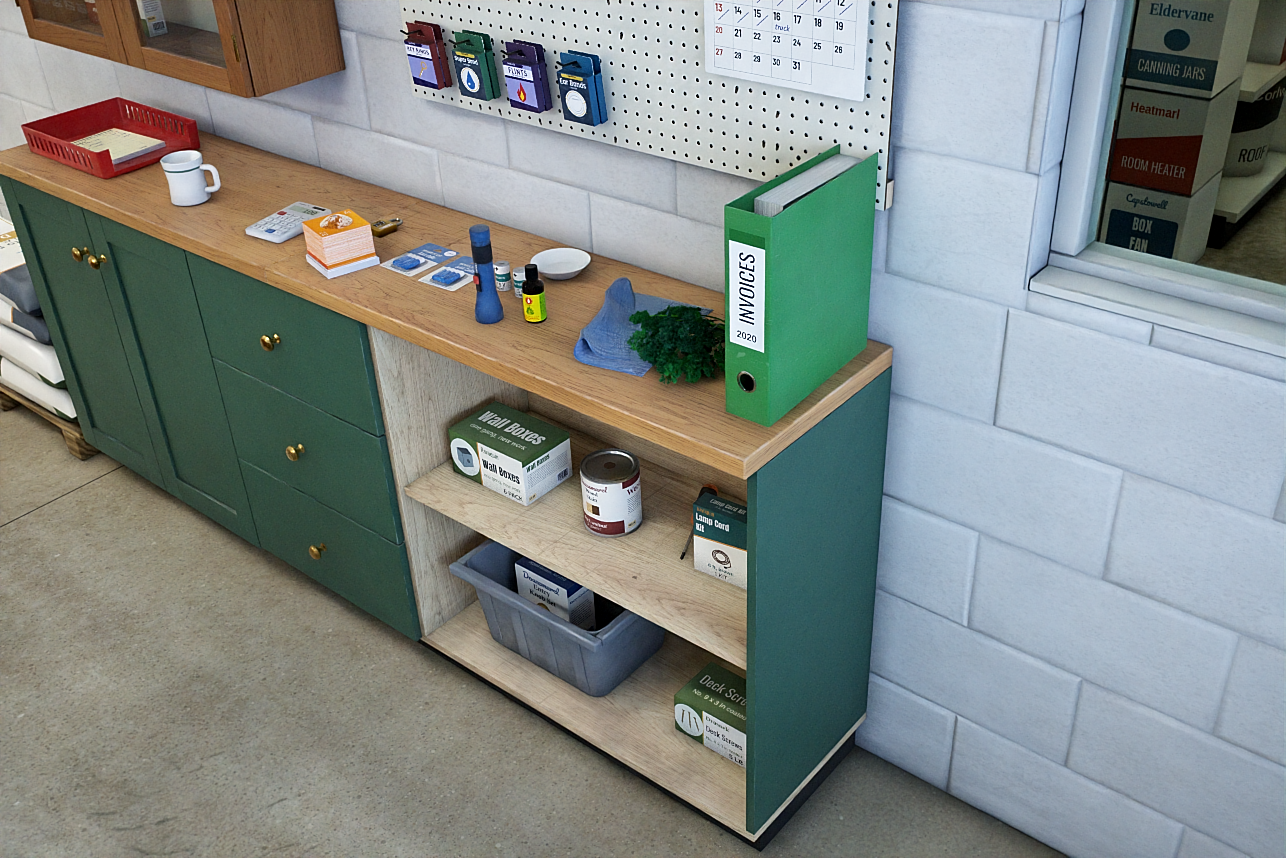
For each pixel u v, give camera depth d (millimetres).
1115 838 2104
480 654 2556
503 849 2269
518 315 2099
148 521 3195
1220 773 1906
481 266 2029
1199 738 1903
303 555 2780
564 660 2423
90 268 2848
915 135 1766
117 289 2802
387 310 2137
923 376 1942
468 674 2663
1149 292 1696
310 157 2773
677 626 2035
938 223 1804
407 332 2097
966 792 2293
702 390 1861
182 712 2604
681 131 2008
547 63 2135
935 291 1861
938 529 2058
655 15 1939
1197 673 1855
